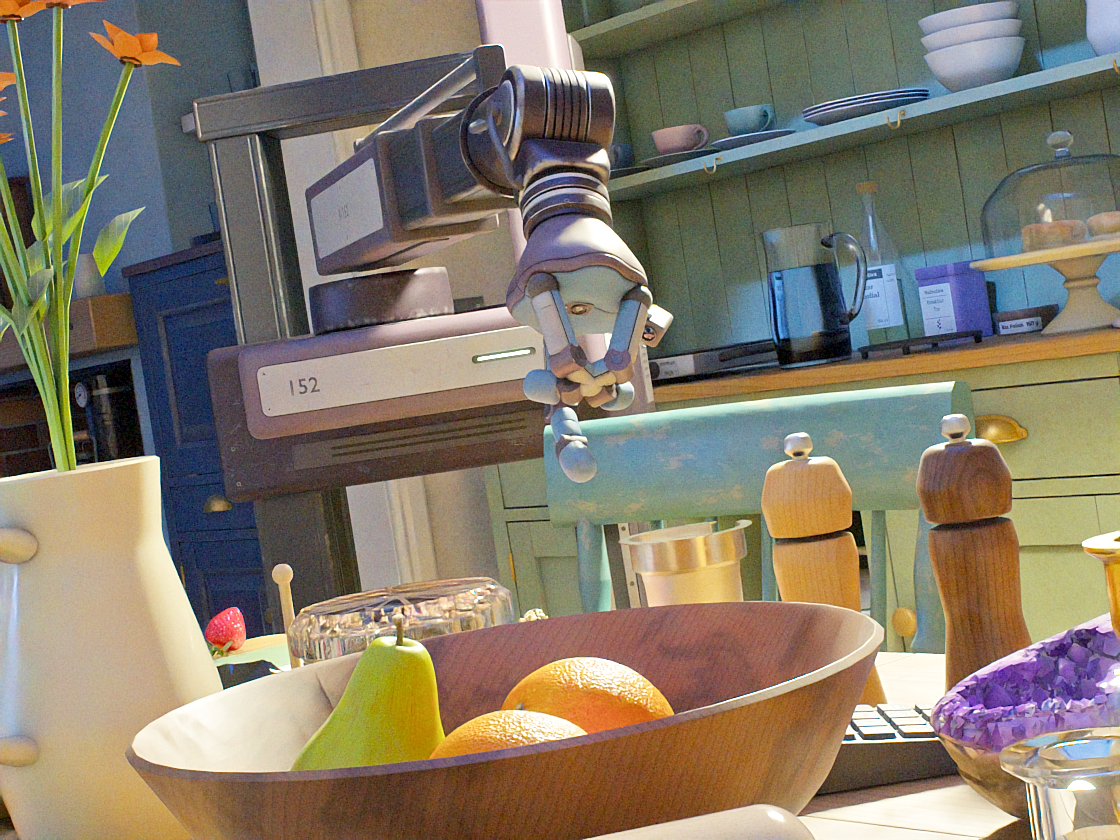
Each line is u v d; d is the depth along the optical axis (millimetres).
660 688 856
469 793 615
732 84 3486
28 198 5138
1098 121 2915
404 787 615
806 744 671
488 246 3715
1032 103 2963
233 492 2124
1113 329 2481
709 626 856
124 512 930
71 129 4899
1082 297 2612
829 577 1000
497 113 1328
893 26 3190
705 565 1159
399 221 1660
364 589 3615
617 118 3693
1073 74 2664
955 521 959
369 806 622
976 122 3087
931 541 973
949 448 963
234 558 4291
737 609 849
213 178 2161
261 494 2122
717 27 3496
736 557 1171
